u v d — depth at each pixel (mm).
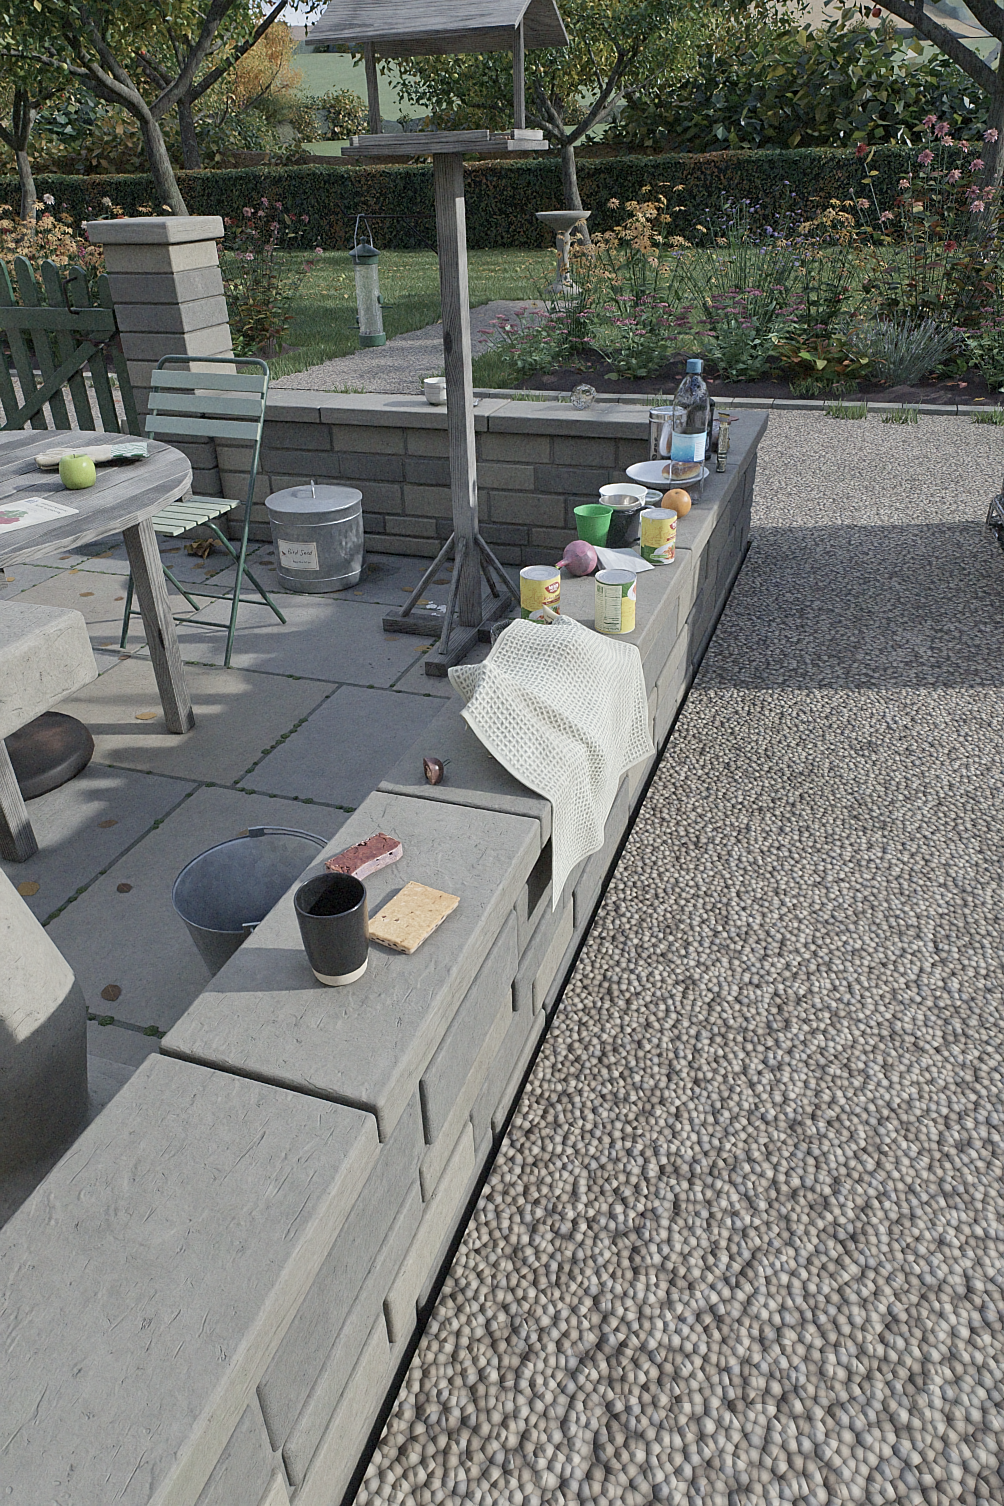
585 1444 1112
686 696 2724
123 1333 770
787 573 3378
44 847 2297
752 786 2249
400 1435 1125
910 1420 1124
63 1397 732
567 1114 1492
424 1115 1171
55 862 2246
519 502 3671
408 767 1478
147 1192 875
